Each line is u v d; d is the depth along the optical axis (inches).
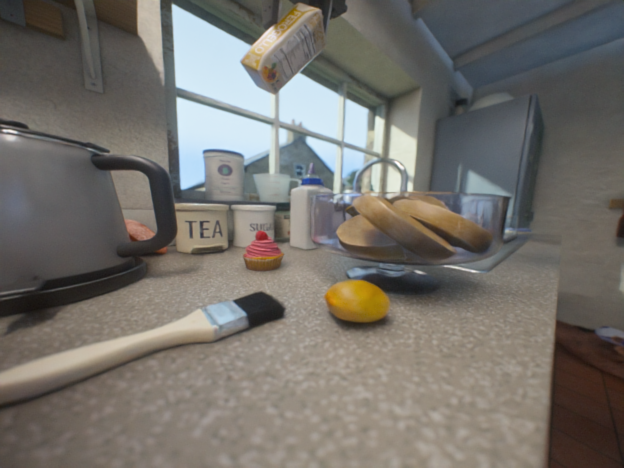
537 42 50.65
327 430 3.65
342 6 9.77
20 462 3.12
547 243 26.68
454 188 51.41
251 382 4.62
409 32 41.34
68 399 4.14
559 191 55.48
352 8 31.15
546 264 15.76
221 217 18.11
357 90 46.12
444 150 52.59
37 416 3.79
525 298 9.44
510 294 9.86
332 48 36.15
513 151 43.03
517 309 8.35
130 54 16.77
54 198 8.06
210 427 3.66
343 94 43.07
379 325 7.00
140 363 5.11
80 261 8.58
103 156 9.42
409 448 3.40
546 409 4.14
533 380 4.83
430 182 55.68
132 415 3.85
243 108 30.73
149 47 17.44
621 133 47.95
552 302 9.07
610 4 38.13
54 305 7.75
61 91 14.78
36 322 6.78
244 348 5.73
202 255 16.49
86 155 9.11
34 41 13.83
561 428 30.11
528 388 4.61
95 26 15.31
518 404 4.22
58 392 4.28
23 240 7.46
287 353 5.57
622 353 39.81
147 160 9.94
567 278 55.29
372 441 3.49
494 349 5.89
